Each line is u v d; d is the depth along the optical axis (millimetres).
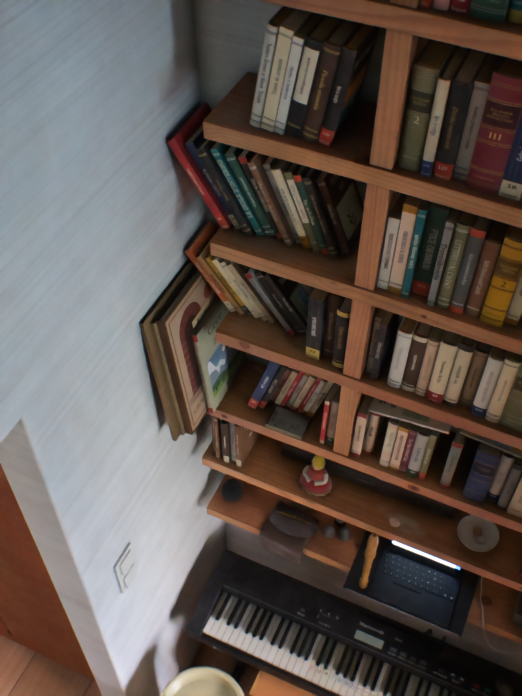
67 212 1399
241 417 2181
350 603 2765
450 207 1469
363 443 2083
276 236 1752
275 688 2703
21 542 2402
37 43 1181
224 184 1674
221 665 3369
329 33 1344
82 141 1371
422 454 1983
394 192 1656
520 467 1864
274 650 2690
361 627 2710
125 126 1486
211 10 1571
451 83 1277
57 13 1201
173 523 2524
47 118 1261
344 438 2049
